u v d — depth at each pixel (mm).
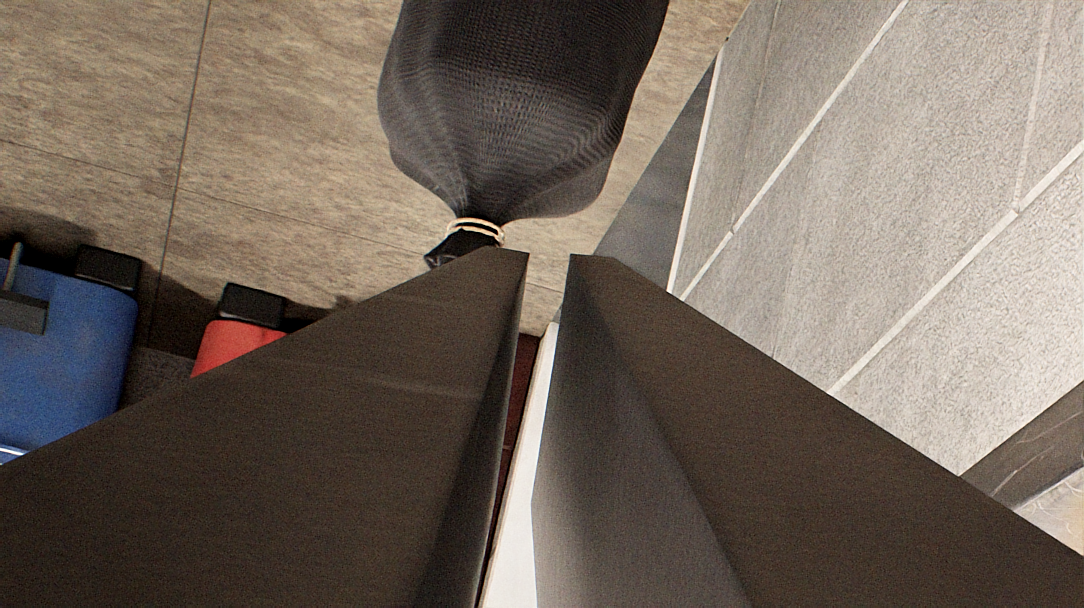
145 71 3256
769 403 86
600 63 2363
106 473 72
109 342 3824
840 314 2014
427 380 83
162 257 3850
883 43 2118
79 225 3789
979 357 1620
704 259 2674
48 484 70
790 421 85
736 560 73
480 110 2362
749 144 2600
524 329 3859
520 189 2418
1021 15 1728
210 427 76
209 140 3420
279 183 3512
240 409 78
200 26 3110
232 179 3528
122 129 3437
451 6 2348
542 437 102
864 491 80
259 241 3721
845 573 73
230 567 67
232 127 3368
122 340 3843
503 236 2438
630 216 3405
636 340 90
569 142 2380
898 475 81
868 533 76
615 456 89
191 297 3987
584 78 2354
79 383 3790
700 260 2696
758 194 2481
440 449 78
